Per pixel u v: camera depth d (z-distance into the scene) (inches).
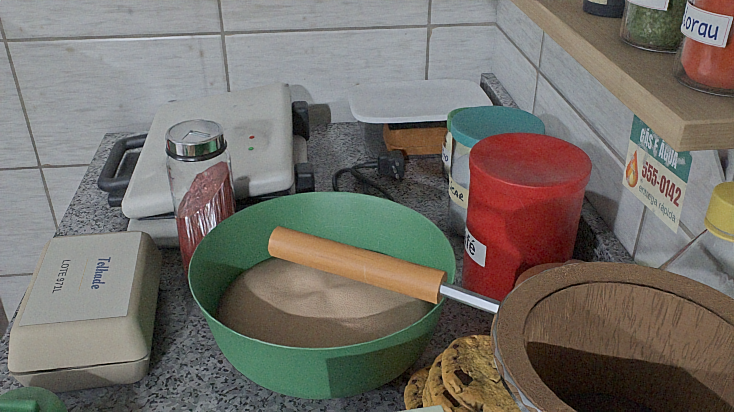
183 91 40.42
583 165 24.32
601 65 17.66
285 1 38.36
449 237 30.99
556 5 21.67
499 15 39.38
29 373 22.01
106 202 33.73
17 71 38.82
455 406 18.99
